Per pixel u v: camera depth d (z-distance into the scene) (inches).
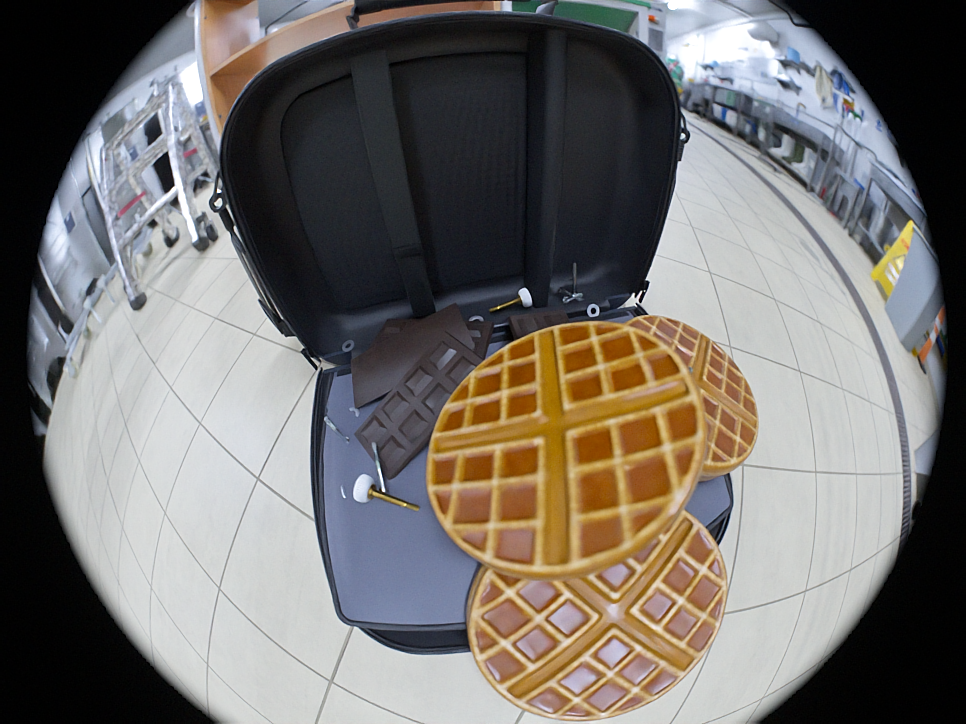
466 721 4.33
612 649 4.00
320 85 5.96
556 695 3.25
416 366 10.84
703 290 16.38
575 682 3.48
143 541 6.10
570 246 14.72
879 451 6.11
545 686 3.49
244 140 5.58
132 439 10.53
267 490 10.17
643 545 4.06
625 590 5.09
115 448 9.56
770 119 62.73
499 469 6.49
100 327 24.25
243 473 10.52
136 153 33.68
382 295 14.19
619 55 6.19
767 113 62.46
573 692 3.24
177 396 13.13
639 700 2.53
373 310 15.10
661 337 10.29
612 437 5.77
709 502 7.44
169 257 30.74
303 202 9.32
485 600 5.45
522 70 7.16
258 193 7.76
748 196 29.94
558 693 3.28
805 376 11.77
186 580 5.99
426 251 12.87
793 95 42.21
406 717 4.27
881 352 11.39
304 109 6.41
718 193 28.10
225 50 9.28
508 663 4.13
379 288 13.81
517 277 15.71
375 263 12.65
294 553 8.60
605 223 13.85
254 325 16.45
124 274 17.07
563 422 6.82
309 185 8.85
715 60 104.03
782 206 31.19
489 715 4.57
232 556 7.85
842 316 14.83
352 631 6.83
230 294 19.12
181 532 7.74
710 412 7.95
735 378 9.25
